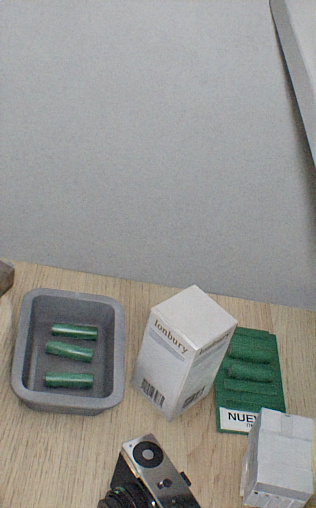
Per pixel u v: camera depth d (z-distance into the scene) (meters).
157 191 0.777
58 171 0.754
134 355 0.747
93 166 0.751
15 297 0.762
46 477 0.611
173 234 0.819
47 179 0.760
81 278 0.812
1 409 0.651
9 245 0.822
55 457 0.629
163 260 0.846
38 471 0.613
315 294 0.894
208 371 0.683
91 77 0.679
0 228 0.804
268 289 0.885
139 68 0.675
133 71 0.677
